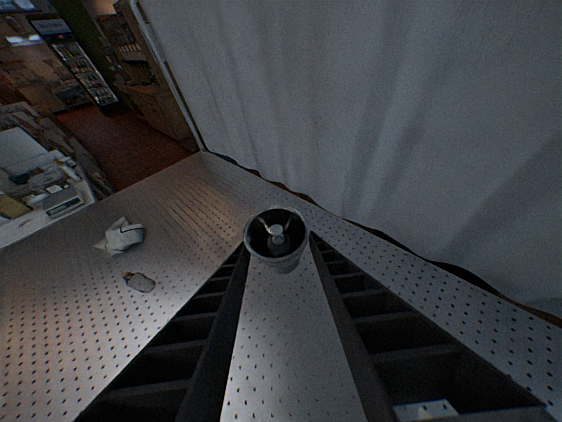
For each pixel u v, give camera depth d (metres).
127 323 0.476
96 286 0.562
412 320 0.067
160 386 0.056
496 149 0.289
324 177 0.579
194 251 0.611
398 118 0.356
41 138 1.916
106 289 0.551
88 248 0.676
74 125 5.125
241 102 0.652
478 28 0.241
